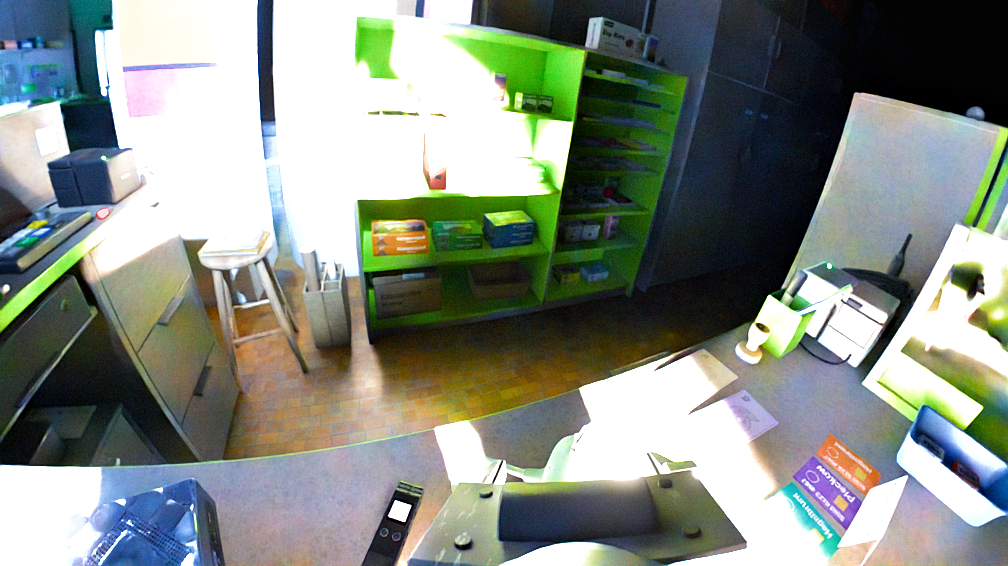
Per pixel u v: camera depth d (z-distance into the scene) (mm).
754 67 1995
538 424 359
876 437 344
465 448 318
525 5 1836
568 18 2043
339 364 1434
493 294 1926
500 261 2215
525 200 2110
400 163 1371
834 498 272
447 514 110
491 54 1664
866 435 349
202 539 148
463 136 1781
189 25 1047
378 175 1349
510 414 367
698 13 1822
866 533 209
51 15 2497
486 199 1992
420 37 1485
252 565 168
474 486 133
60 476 144
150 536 130
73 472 154
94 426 437
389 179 1375
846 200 917
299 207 1866
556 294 2096
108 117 2455
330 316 1457
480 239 1751
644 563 63
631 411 390
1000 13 3177
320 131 1688
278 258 2092
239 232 1135
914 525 223
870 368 480
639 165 2007
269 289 1173
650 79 2038
